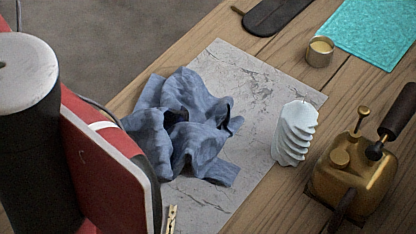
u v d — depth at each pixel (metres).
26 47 0.456
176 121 1.105
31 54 0.451
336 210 0.963
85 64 2.473
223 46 1.322
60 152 0.499
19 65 0.444
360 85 1.262
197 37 1.340
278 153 1.111
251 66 1.286
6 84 0.431
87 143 0.467
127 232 0.520
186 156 1.048
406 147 1.162
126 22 2.642
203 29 1.357
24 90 0.429
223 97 1.185
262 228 1.041
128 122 1.071
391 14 1.403
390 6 1.421
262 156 1.136
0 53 0.451
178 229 1.033
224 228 1.038
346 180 0.999
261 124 1.186
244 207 1.066
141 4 2.722
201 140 1.040
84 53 2.513
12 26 2.604
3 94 0.426
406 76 1.283
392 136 0.967
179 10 2.704
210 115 1.186
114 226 0.535
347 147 1.034
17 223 0.565
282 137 1.063
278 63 1.296
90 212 0.564
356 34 1.356
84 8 2.693
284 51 1.320
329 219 1.064
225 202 1.070
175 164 1.062
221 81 1.255
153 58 2.507
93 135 0.468
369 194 0.986
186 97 1.173
